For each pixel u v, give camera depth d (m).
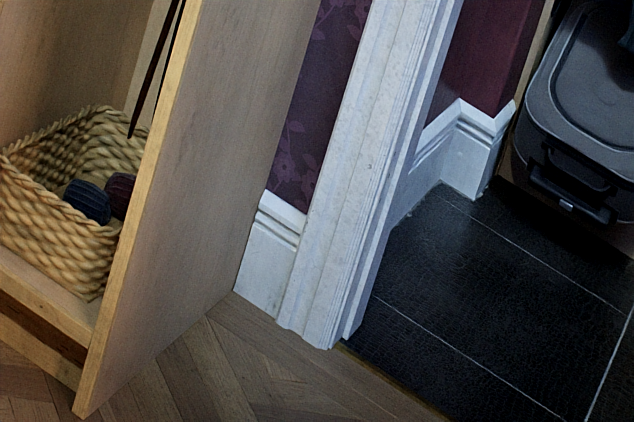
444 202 3.644
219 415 2.488
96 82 2.717
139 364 2.477
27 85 2.460
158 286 2.436
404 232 3.402
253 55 2.498
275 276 2.821
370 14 2.709
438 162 3.655
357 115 2.745
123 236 2.263
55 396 2.332
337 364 2.792
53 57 2.516
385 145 2.740
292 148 2.804
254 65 2.521
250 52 2.478
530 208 3.858
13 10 2.328
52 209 2.340
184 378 2.532
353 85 2.730
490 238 3.587
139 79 2.866
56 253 2.356
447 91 3.564
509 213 3.768
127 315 2.342
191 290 2.610
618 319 3.525
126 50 2.797
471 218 3.636
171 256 2.447
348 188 2.759
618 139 3.696
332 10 2.756
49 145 2.529
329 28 2.761
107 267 2.367
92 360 2.298
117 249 2.268
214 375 2.580
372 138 2.737
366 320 2.982
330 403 2.670
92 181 2.675
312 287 2.803
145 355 2.491
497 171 3.938
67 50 2.558
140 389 2.449
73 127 2.602
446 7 2.762
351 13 2.747
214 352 2.640
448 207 3.630
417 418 2.758
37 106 2.521
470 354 3.056
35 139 2.475
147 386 2.465
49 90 2.544
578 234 3.856
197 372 2.564
